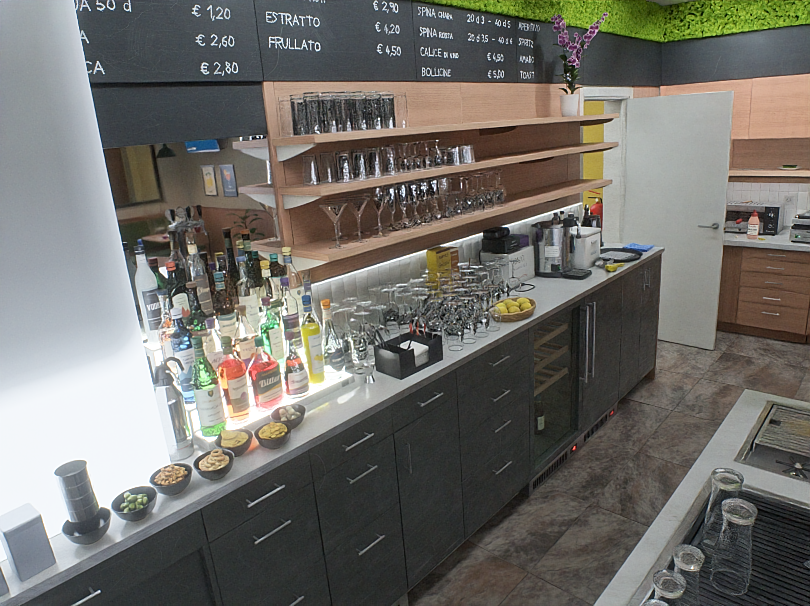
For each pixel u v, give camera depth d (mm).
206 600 1616
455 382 2313
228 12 1983
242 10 2020
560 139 3808
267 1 2087
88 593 1330
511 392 2652
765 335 4712
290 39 2183
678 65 4832
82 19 1650
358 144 2519
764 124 4499
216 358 1837
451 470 2382
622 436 3442
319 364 2025
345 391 2073
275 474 1702
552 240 3266
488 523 2786
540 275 3355
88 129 1315
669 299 4686
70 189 1306
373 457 2013
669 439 3364
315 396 2013
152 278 1845
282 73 2180
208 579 1594
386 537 2130
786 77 4309
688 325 4624
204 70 1950
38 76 1223
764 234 4748
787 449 1497
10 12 1165
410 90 2708
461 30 2909
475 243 3280
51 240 1292
